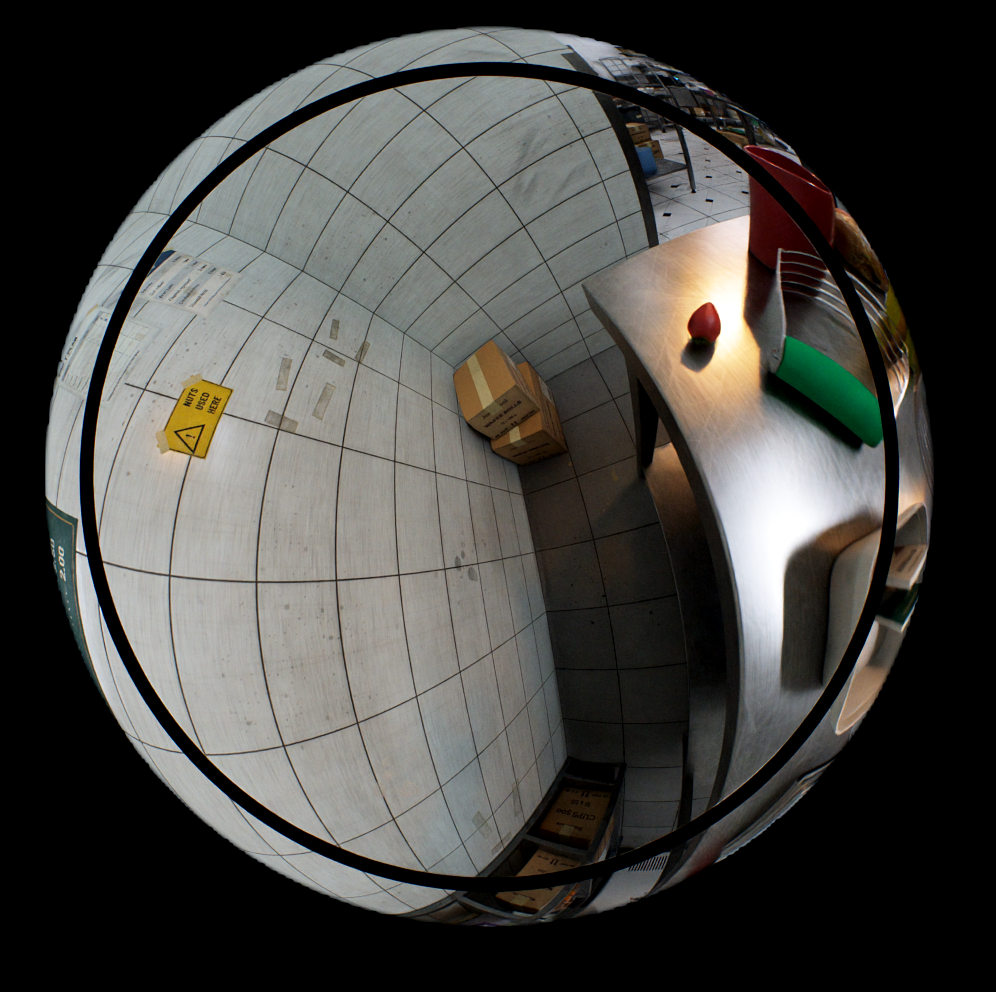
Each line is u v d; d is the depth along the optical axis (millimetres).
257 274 318
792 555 59
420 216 412
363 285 569
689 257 109
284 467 348
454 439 842
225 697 124
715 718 282
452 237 491
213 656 143
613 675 700
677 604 639
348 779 176
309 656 266
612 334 178
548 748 597
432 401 807
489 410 769
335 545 390
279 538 306
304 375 423
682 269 115
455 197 377
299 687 226
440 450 756
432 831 171
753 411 85
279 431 353
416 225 435
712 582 433
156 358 133
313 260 429
